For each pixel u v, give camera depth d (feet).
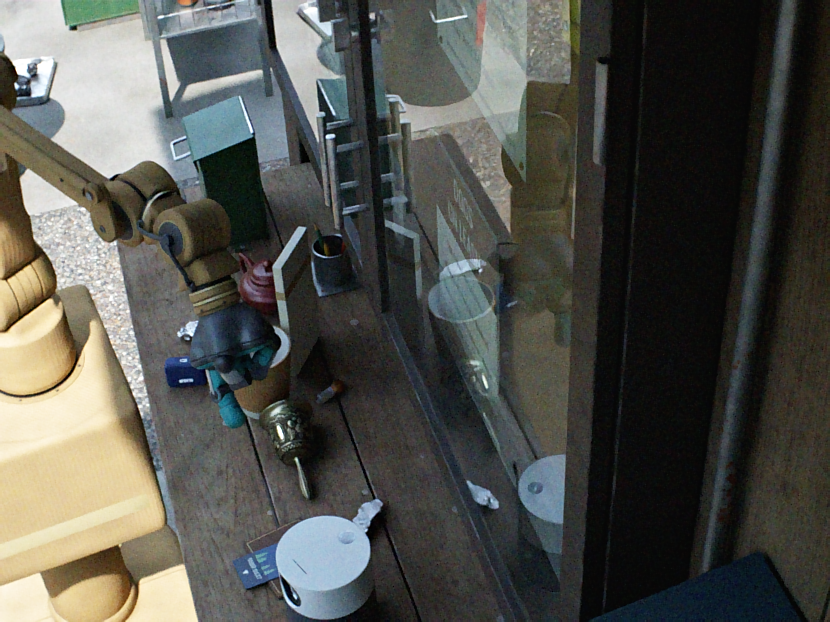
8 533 6.933
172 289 7.319
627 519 3.423
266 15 7.247
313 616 5.306
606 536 3.469
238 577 5.828
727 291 3.024
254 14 13.821
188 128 7.374
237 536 6.004
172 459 6.371
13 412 6.868
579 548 3.498
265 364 5.383
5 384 6.889
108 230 5.364
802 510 2.875
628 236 2.840
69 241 12.670
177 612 8.315
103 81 14.835
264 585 5.792
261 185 7.379
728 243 2.921
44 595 8.430
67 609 8.049
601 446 3.231
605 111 2.594
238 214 7.466
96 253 12.512
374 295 5.752
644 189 2.751
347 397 6.647
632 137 2.690
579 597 3.606
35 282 6.659
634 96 2.629
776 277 2.765
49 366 6.882
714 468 3.326
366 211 5.486
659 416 3.208
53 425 6.792
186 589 8.452
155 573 8.554
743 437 3.038
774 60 2.403
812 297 2.627
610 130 2.647
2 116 5.659
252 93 14.478
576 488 3.404
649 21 2.496
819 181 2.495
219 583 5.805
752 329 2.805
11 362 6.775
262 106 14.271
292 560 5.301
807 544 2.883
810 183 2.531
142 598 8.403
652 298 2.953
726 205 2.849
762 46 2.590
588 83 2.673
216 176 7.268
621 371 3.077
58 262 12.435
